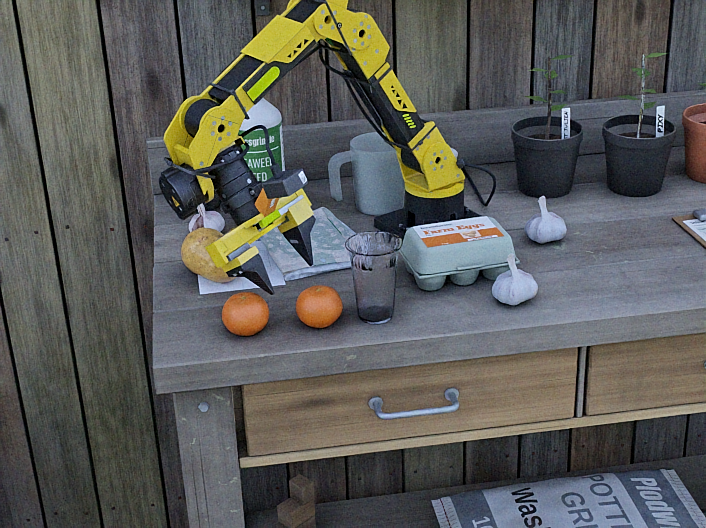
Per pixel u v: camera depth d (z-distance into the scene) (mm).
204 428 1615
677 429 2545
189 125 1530
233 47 2016
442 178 1794
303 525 2252
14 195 2075
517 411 1692
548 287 1682
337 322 1612
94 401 2289
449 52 2082
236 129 1534
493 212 1921
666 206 1918
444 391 1656
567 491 2219
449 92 2116
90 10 1953
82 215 2113
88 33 1969
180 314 1649
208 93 1557
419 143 1741
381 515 2323
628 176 1937
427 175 1772
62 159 2060
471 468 2506
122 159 2076
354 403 1642
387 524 2298
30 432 2296
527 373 1665
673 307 1617
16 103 2002
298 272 1731
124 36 1980
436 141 1766
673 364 1698
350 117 2108
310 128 2026
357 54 1618
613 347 1668
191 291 1709
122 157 2074
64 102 2016
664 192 1969
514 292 1611
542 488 2235
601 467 2560
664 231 1834
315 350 1552
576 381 1700
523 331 1589
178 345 1572
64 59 1983
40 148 2063
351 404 1642
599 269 1726
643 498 2211
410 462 2473
